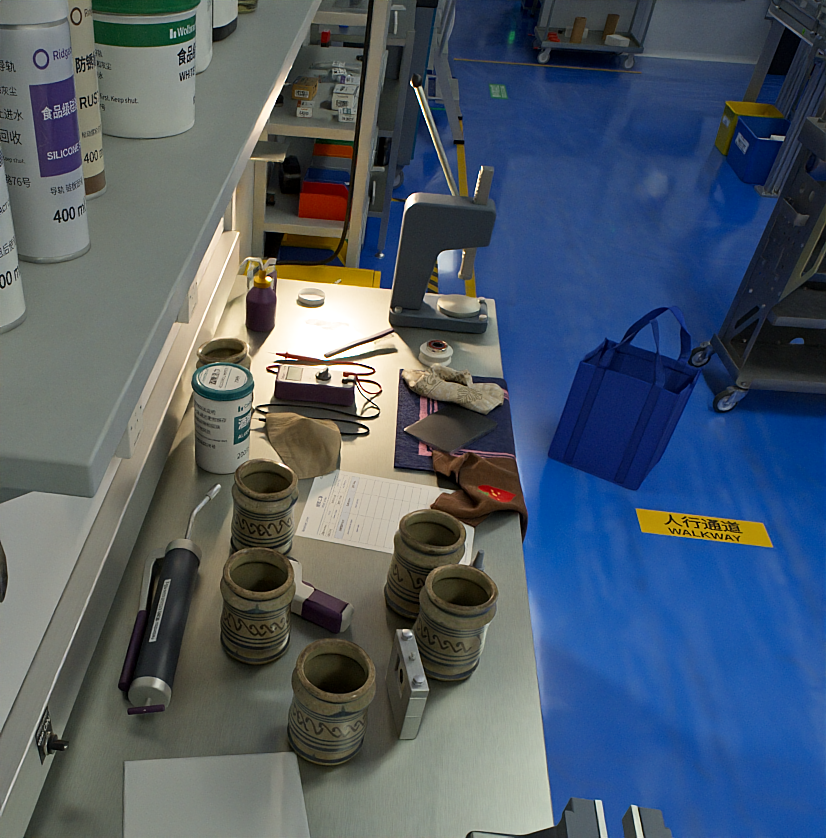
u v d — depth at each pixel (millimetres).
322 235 2727
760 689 2404
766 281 3259
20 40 544
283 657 1284
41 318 582
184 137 861
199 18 987
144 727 1185
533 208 4942
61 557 1154
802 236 3046
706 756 2235
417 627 1242
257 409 1761
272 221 2734
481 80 6882
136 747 1161
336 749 1114
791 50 7160
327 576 1414
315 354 1934
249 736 1179
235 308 2081
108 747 1159
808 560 2804
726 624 2582
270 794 1113
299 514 1526
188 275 661
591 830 919
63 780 1120
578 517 2928
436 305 2057
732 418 3405
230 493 1563
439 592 1256
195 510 1473
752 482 3102
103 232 687
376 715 1212
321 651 1113
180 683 1243
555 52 7623
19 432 485
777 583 2720
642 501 3002
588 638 2524
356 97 2685
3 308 556
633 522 2917
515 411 3393
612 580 2706
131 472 1384
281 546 1404
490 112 6264
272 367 1887
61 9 549
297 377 1781
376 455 1662
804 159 3071
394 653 1198
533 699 1241
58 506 1114
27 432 486
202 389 1490
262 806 1100
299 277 2659
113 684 1237
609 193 5153
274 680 1252
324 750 1116
